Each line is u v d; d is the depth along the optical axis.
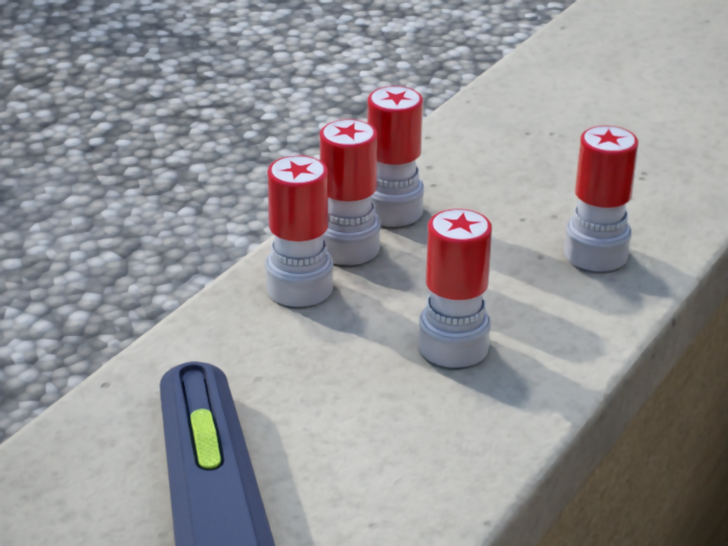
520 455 0.574
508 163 0.764
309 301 0.653
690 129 0.797
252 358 0.623
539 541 0.637
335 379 0.612
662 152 0.776
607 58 0.869
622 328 0.645
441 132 0.791
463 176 0.752
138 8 2.020
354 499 0.552
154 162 1.670
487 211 0.724
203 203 1.598
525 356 0.627
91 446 0.575
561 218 0.720
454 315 0.608
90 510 0.546
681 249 0.698
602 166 0.651
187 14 2.006
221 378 0.588
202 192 1.617
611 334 0.641
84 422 0.587
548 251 0.695
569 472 0.590
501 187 0.744
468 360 0.617
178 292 1.457
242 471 0.541
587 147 0.652
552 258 0.690
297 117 1.764
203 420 0.561
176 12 2.011
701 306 0.690
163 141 1.711
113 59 1.888
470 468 0.567
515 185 0.745
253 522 0.518
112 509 0.546
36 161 1.669
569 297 0.664
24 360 1.363
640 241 0.703
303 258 0.644
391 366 0.620
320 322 0.646
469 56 1.908
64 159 1.673
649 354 0.638
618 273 0.680
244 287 0.667
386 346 0.632
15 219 1.566
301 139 1.719
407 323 0.646
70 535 0.535
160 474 0.562
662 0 0.940
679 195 0.739
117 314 1.425
